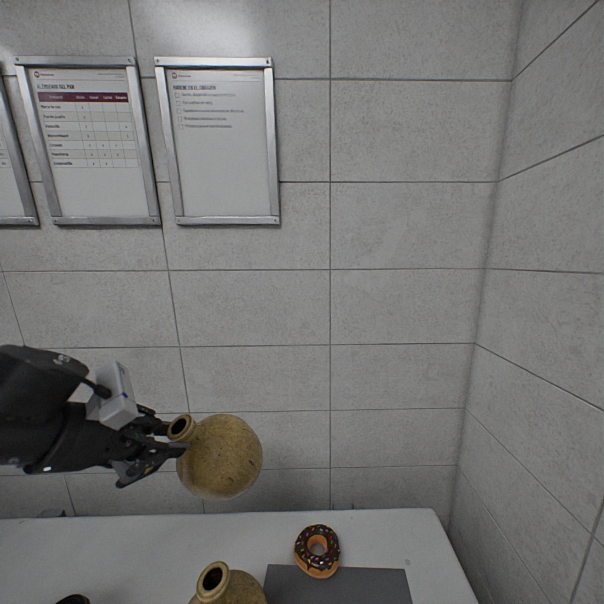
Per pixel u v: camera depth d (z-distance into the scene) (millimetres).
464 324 644
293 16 489
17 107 513
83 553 551
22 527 606
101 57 488
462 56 510
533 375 476
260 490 752
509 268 533
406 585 494
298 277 607
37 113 511
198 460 406
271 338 641
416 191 567
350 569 520
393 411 699
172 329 630
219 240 583
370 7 488
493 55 511
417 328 643
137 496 747
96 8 479
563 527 420
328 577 507
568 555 412
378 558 539
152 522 616
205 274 600
